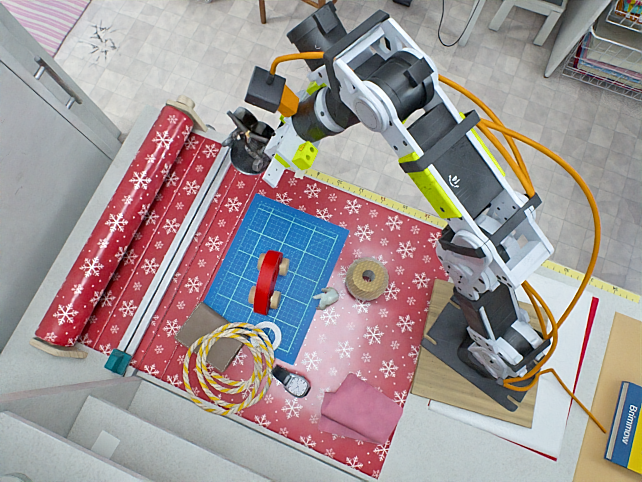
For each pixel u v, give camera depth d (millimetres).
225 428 805
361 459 790
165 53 2052
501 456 790
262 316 853
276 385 823
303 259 880
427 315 846
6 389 825
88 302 795
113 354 797
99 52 2056
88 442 629
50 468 456
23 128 744
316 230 895
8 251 817
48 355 840
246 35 2074
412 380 823
